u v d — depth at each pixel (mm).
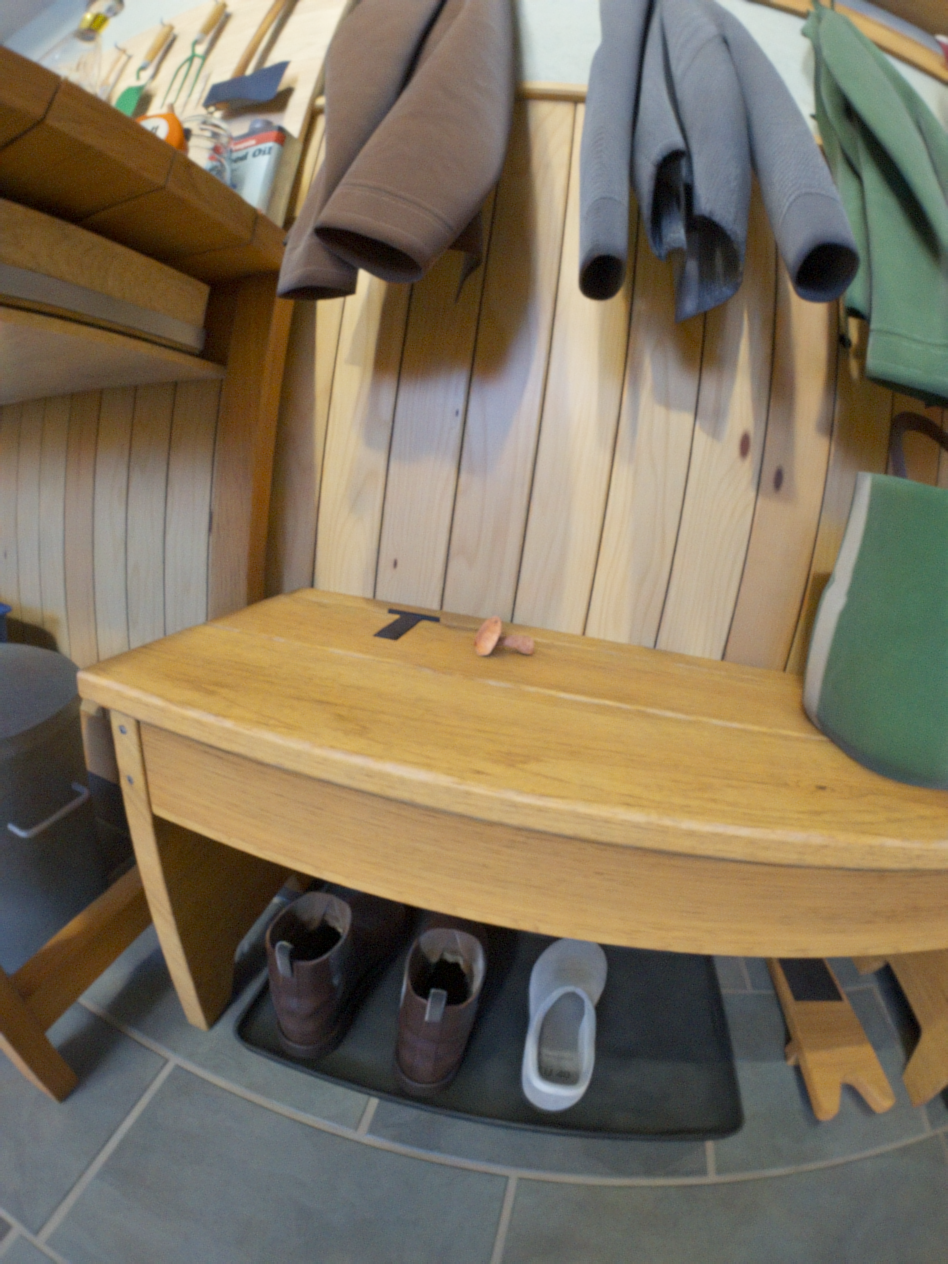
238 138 420
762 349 486
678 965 625
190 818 350
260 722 291
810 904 265
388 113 309
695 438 532
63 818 463
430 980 564
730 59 240
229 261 470
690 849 245
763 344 484
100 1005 425
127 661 340
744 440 519
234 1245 203
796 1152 299
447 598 637
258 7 409
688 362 511
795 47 321
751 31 331
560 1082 434
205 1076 388
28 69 110
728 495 538
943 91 246
